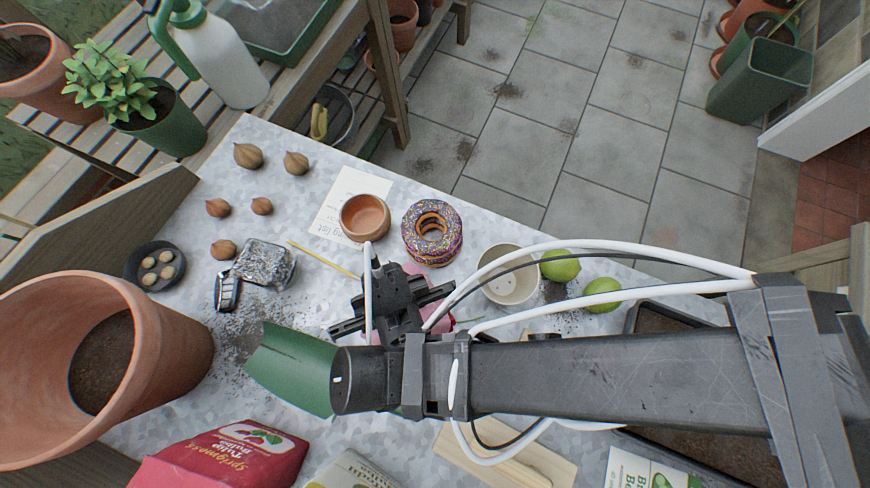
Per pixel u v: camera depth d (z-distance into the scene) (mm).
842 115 1467
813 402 149
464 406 271
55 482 402
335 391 329
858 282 621
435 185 1637
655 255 221
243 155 617
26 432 384
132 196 543
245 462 381
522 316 259
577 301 234
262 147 672
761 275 180
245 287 579
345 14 906
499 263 311
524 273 571
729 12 2043
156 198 580
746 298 170
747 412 165
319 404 503
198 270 587
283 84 823
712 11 2082
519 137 1742
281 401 523
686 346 186
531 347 249
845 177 1711
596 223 1593
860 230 655
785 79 1510
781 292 162
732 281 189
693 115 1817
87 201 994
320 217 625
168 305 566
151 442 501
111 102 599
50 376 437
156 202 583
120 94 576
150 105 671
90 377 451
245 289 578
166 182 586
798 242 1587
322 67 894
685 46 1982
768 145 1725
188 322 498
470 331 291
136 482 332
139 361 370
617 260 1535
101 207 509
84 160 968
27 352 420
